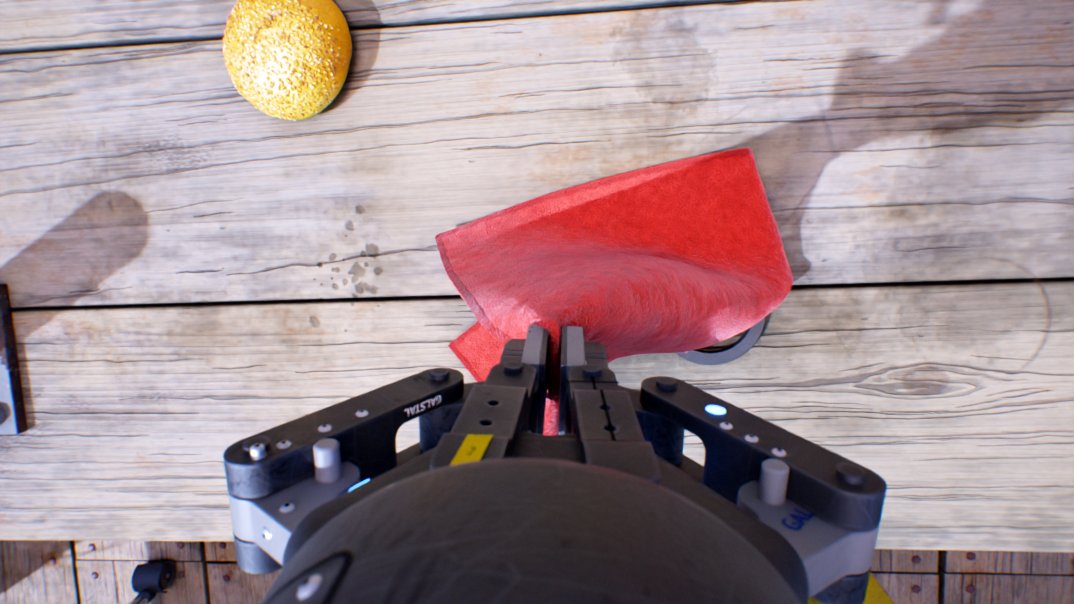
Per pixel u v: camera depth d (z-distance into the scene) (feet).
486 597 0.166
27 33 1.278
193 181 1.282
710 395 0.489
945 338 1.178
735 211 1.166
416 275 1.261
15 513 1.417
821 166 1.162
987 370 1.178
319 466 0.404
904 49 1.124
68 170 1.305
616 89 1.180
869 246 1.171
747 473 0.421
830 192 1.166
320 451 0.400
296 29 1.113
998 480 1.201
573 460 0.398
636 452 0.355
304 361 1.307
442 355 1.277
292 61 1.118
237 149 1.265
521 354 0.612
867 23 1.125
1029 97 1.114
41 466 1.397
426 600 0.168
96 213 1.311
